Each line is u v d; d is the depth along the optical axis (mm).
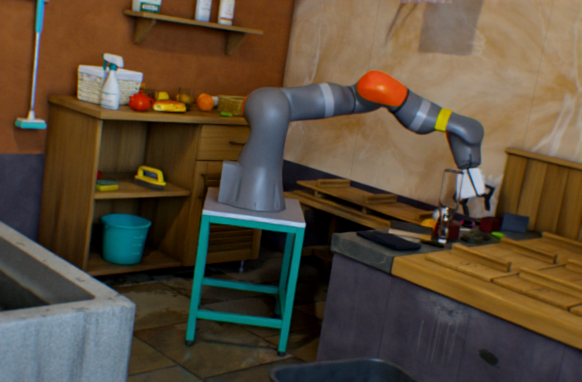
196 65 3910
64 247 3366
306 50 4200
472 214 3501
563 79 3183
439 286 2415
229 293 3566
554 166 3208
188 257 3606
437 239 2876
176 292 3477
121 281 3509
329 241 4031
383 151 3848
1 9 3190
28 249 1594
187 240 3583
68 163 3323
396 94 2987
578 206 3141
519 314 2225
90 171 3199
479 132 3021
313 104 2965
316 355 3014
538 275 2418
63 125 3344
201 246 2850
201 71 3940
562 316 2173
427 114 3028
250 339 3072
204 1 3716
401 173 3774
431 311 2453
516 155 3327
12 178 3395
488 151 3436
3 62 3247
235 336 3080
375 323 2614
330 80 4083
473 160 3036
